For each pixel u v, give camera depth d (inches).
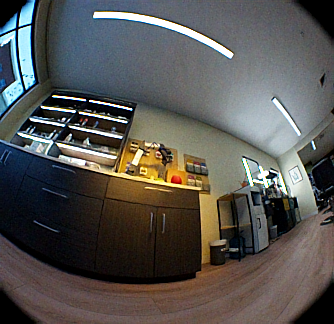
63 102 58.05
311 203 72.54
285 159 129.72
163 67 67.52
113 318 6.43
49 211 22.26
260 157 122.01
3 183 16.22
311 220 48.28
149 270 24.07
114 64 63.76
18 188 19.48
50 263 15.73
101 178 33.62
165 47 55.30
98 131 50.01
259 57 47.86
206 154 84.27
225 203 67.28
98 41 47.02
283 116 83.75
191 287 20.63
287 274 9.87
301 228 44.60
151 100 90.78
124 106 65.65
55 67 53.66
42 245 16.25
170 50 56.97
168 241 30.41
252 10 19.62
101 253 22.73
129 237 27.76
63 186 27.61
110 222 28.17
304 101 59.60
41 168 26.55
